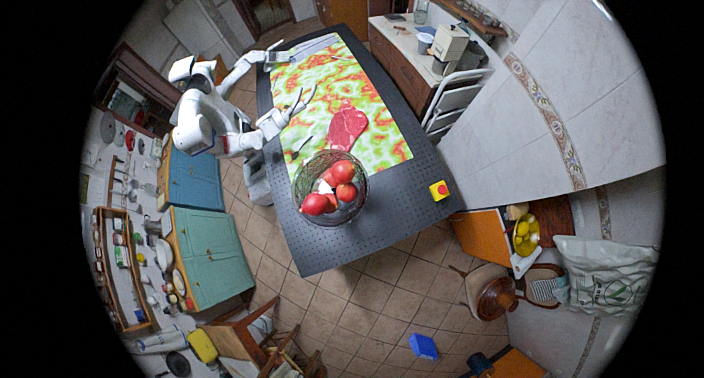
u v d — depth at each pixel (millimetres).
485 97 592
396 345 1256
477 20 435
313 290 1377
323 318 1320
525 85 371
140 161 502
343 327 1303
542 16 142
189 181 1022
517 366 705
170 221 628
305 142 762
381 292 1378
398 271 1415
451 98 772
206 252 905
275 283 1380
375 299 1365
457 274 1395
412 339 1233
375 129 788
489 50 610
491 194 831
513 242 661
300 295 1364
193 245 793
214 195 1361
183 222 768
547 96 306
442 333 1269
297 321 1303
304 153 769
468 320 1287
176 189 828
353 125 773
